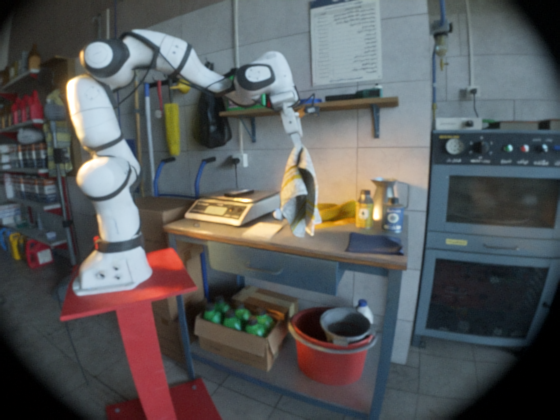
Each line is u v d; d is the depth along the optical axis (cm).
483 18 139.5
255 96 81.4
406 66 106.0
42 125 222.4
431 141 126.6
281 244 85.4
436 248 126.6
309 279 82.8
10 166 274.6
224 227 104.6
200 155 161.1
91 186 62.9
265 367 105.1
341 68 117.3
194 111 158.2
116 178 66.2
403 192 114.4
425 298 130.0
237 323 111.4
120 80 71.3
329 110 120.1
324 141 126.5
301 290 144.5
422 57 102.7
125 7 172.6
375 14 107.1
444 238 122.4
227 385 118.2
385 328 75.5
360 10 109.4
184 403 106.0
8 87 249.1
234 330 108.1
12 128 256.1
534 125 101.3
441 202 121.0
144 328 79.4
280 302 134.9
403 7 102.1
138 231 77.3
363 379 98.4
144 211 122.8
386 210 92.8
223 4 138.7
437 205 121.9
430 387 108.1
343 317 108.5
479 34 142.6
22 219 269.4
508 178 141.1
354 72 115.2
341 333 107.8
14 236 279.6
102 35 187.5
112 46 62.4
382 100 97.2
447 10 147.9
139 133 175.3
